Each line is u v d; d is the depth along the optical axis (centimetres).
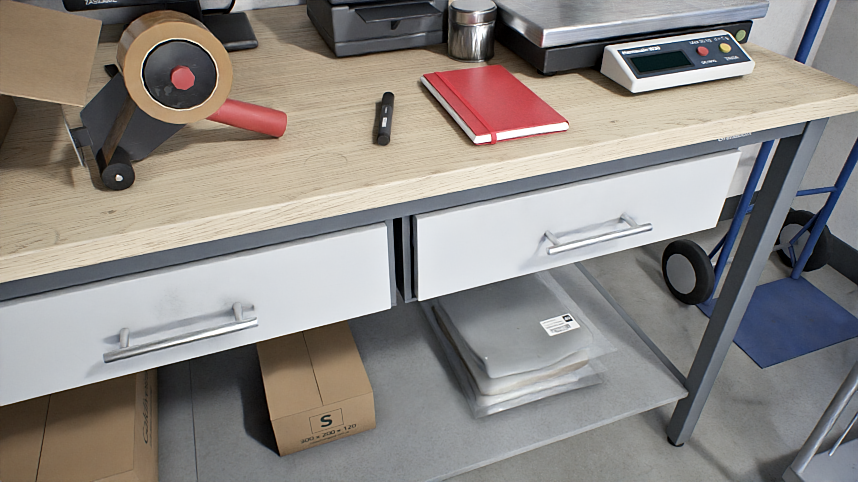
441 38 102.6
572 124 79.6
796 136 94.6
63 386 71.6
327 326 132.8
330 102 85.4
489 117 77.5
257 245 70.4
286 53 101.5
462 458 120.0
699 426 148.2
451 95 83.0
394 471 117.7
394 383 135.2
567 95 87.2
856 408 152.4
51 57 65.6
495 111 79.0
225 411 129.2
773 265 198.4
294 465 118.8
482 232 81.1
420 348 143.7
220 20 110.6
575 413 128.6
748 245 108.4
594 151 75.7
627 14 91.2
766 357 165.3
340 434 122.7
